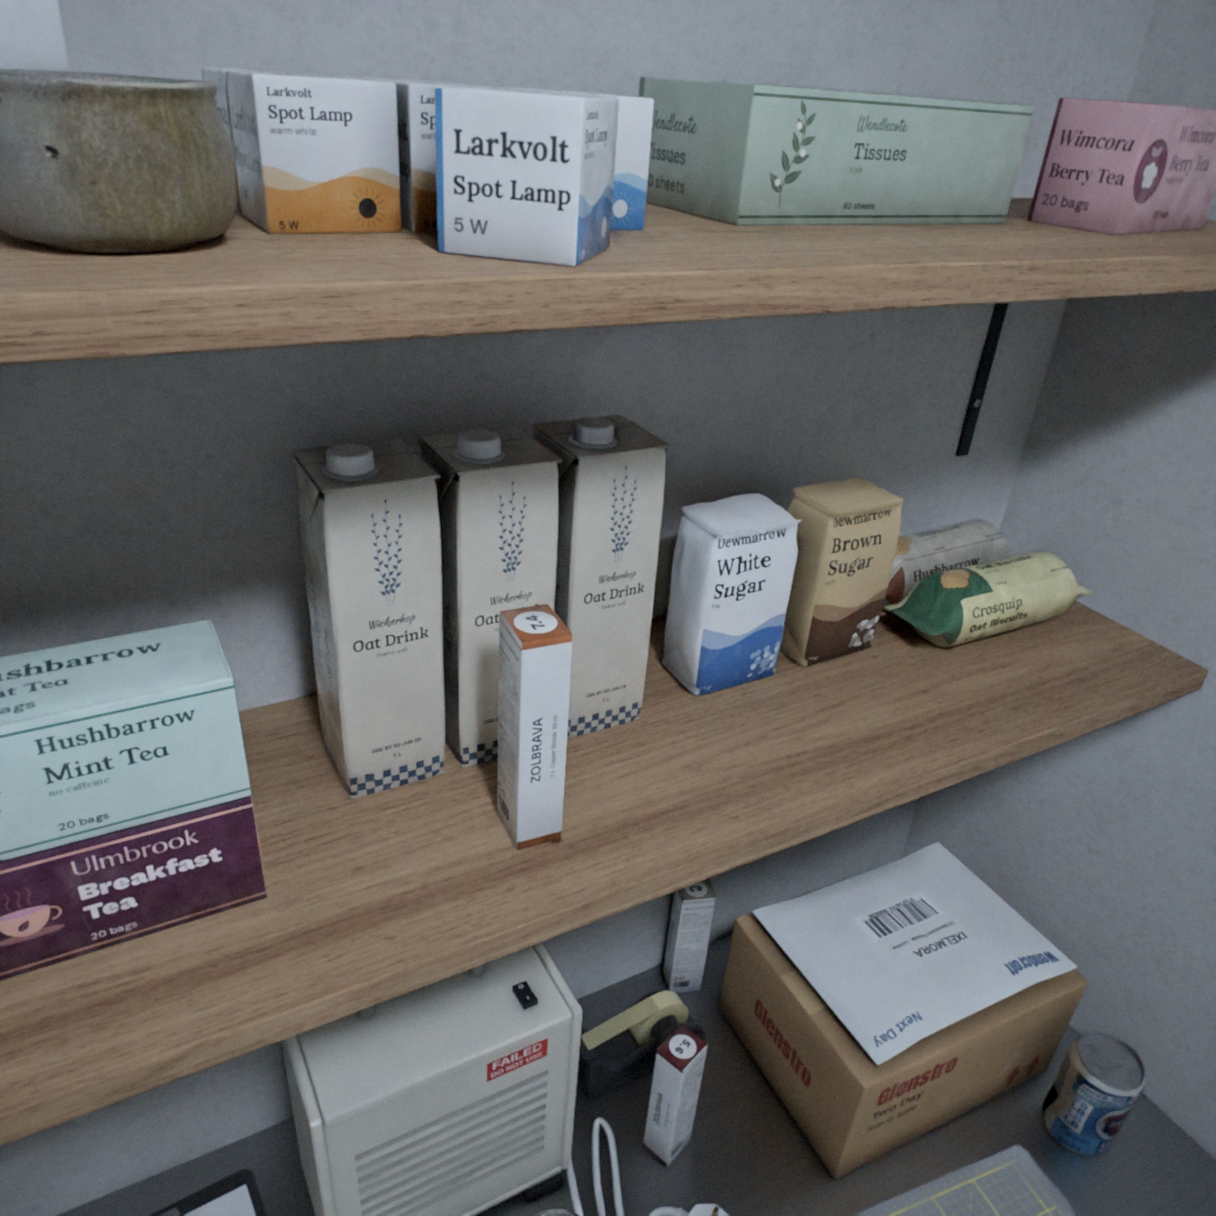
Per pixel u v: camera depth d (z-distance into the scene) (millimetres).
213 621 666
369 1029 768
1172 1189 942
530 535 598
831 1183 927
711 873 616
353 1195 766
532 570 612
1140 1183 945
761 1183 923
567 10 590
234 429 612
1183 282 567
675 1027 1012
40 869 472
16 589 592
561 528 629
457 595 597
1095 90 834
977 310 890
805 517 765
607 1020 1073
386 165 421
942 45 735
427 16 555
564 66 605
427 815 622
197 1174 896
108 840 483
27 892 474
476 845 600
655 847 609
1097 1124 941
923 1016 899
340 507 528
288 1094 935
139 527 611
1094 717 781
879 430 902
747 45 658
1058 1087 977
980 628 833
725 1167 935
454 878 575
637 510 631
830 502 752
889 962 945
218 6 504
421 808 627
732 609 726
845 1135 897
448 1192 839
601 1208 886
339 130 405
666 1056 865
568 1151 896
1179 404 869
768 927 993
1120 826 1008
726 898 1154
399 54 557
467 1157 822
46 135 316
